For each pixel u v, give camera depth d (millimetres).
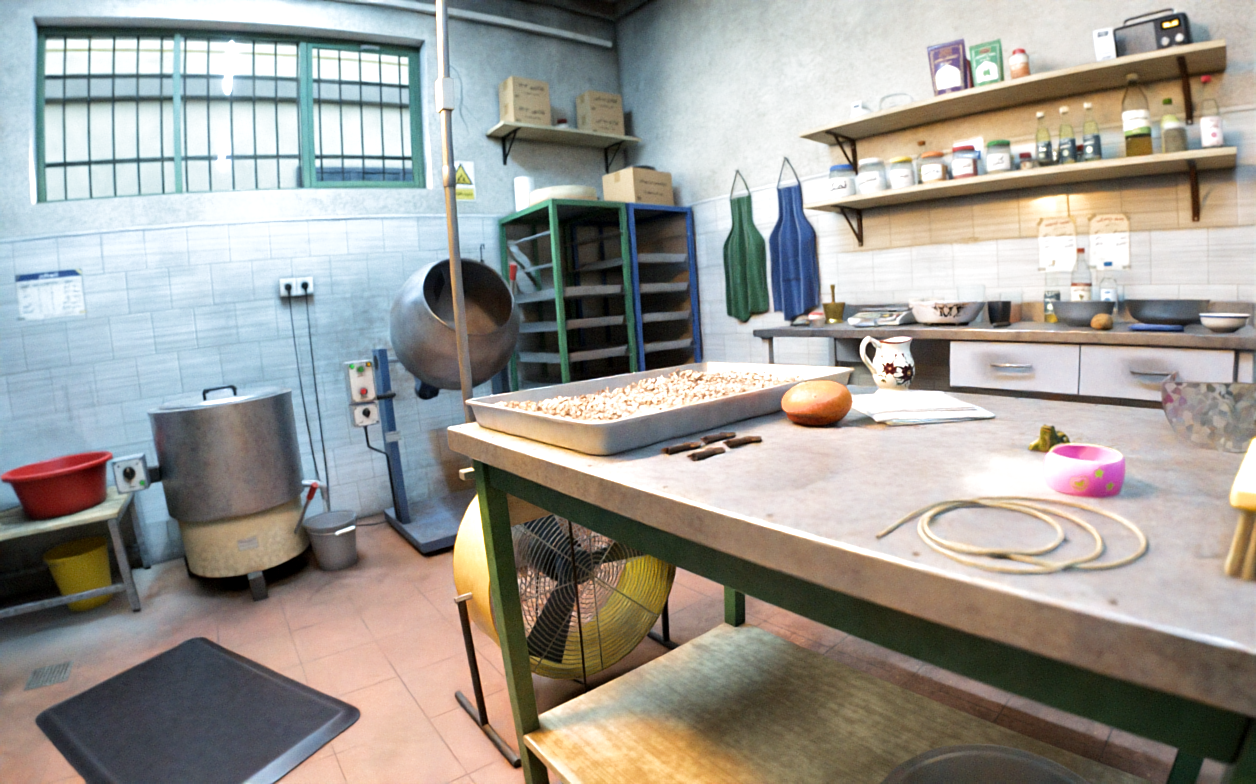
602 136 3515
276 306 2693
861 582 395
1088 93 1743
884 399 884
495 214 3374
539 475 752
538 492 849
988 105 1999
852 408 904
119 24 2091
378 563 2414
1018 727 1125
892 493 499
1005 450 592
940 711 1002
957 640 378
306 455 2849
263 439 2092
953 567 347
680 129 3464
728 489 556
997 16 1929
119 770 1062
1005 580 319
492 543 1001
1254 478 260
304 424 2832
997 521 408
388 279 3036
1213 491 393
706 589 2030
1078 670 309
